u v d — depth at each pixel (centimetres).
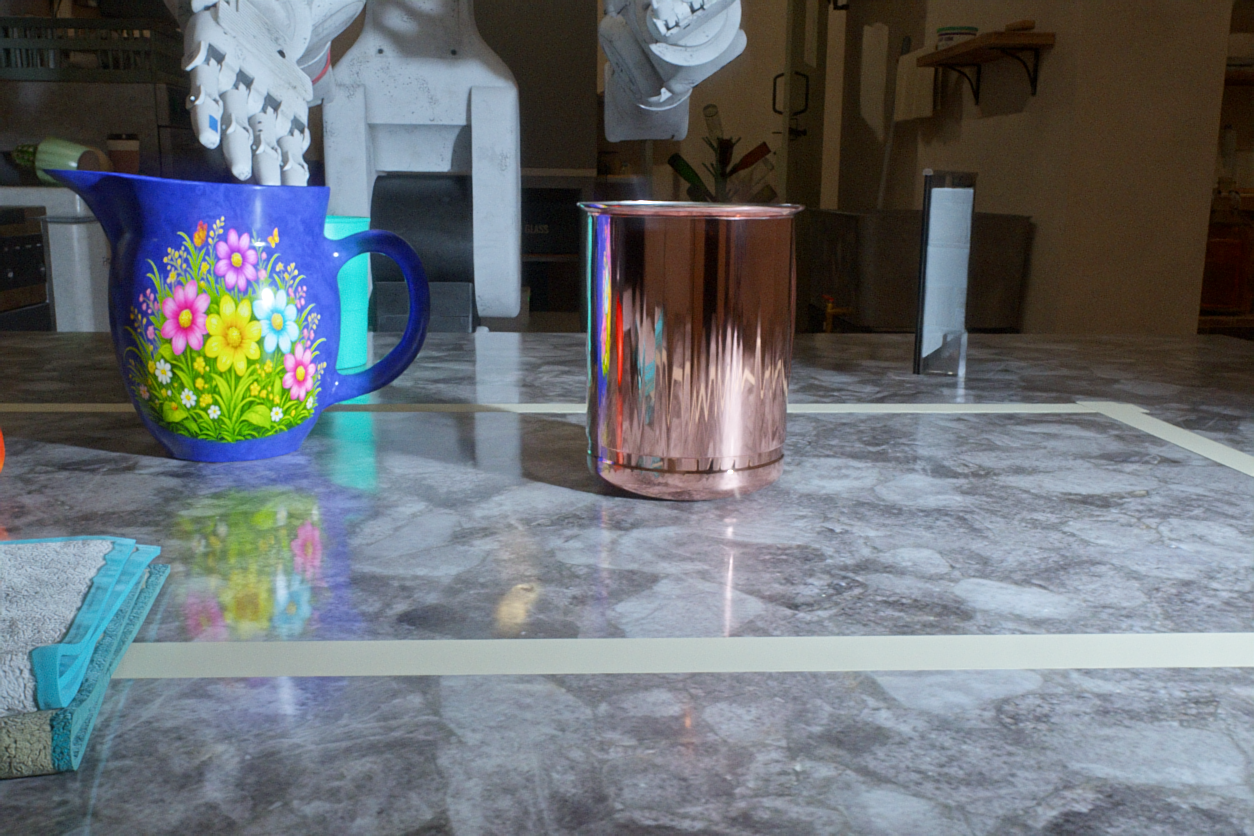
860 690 29.5
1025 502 47.2
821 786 24.8
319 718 27.6
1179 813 23.9
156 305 48.9
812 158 454.7
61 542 34.6
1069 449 56.7
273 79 68.3
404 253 54.5
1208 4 260.5
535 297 611.5
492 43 449.8
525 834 22.8
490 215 122.9
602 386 46.7
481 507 45.6
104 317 219.5
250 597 35.5
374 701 28.6
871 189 434.6
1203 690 29.7
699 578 37.7
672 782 24.9
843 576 38.0
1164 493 48.8
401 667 30.5
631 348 45.3
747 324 45.0
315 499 46.4
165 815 23.4
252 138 62.8
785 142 398.0
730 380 45.1
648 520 44.1
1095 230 269.3
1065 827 23.3
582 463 52.8
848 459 54.2
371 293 125.5
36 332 94.6
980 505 46.6
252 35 68.5
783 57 605.2
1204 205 269.6
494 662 30.9
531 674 30.2
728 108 632.6
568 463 52.8
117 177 49.0
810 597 36.1
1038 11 282.9
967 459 54.4
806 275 460.7
